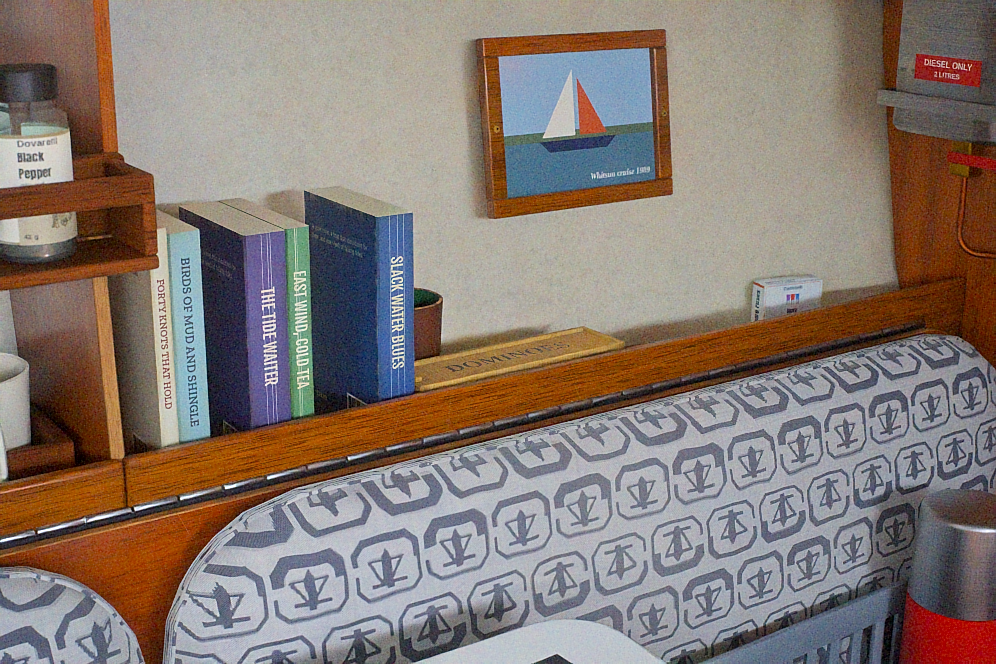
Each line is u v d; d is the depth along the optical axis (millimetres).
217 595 834
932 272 1348
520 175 1176
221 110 1072
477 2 1162
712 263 1303
